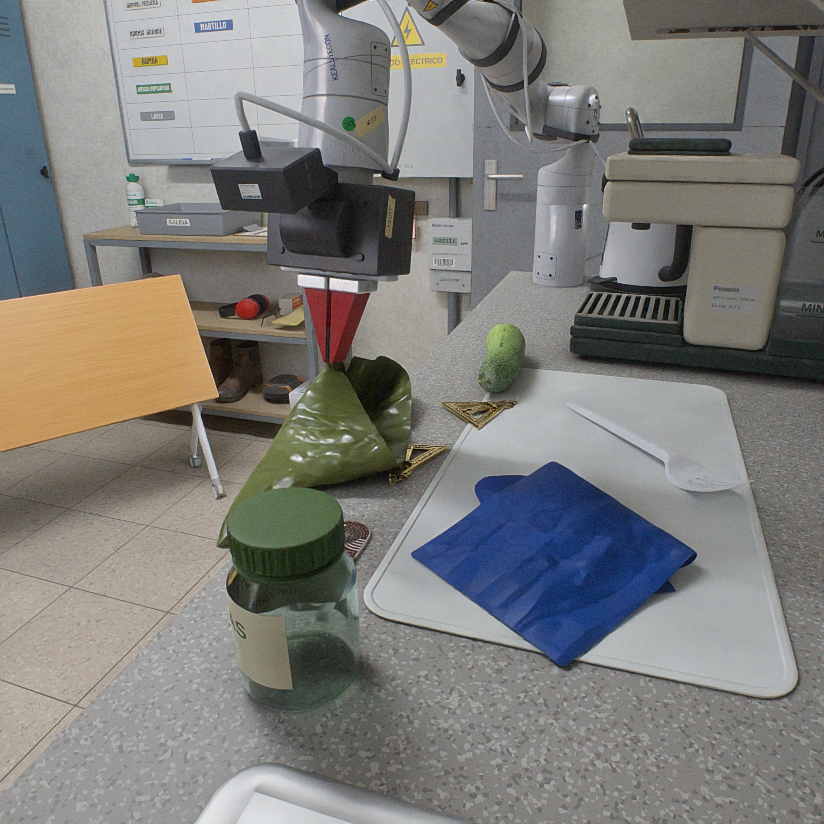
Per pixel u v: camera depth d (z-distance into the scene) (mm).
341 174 524
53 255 2953
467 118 2155
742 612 381
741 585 404
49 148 2900
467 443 594
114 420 2066
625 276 1040
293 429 551
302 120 445
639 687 334
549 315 998
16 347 1965
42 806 276
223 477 2427
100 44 2632
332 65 495
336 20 491
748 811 269
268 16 2367
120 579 1875
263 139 529
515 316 996
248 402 2726
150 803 278
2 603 1777
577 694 331
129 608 1758
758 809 270
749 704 321
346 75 497
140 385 2130
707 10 789
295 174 442
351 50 493
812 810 268
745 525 464
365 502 507
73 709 1443
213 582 419
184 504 2254
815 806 270
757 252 688
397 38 469
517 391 709
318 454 524
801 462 554
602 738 306
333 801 275
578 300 1082
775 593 396
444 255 2432
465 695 332
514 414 652
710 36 1017
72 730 313
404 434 611
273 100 2480
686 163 683
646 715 317
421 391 718
